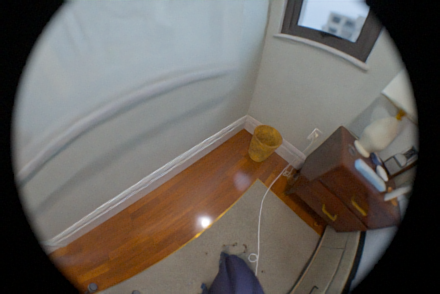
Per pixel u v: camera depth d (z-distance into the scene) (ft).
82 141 0.809
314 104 1.742
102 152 1.085
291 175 2.526
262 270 1.276
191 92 1.596
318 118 1.798
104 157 1.140
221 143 3.453
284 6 1.050
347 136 1.144
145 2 0.419
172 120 1.691
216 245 1.691
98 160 1.082
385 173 0.613
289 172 2.792
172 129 1.810
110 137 1.085
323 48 1.033
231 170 2.874
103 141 1.032
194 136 2.368
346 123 1.322
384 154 0.759
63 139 0.528
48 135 0.431
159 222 1.927
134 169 1.690
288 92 2.095
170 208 2.167
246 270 0.944
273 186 2.546
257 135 3.067
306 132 2.184
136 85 0.868
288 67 1.779
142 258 1.334
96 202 1.330
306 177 1.597
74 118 0.610
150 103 1.254
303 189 1.557
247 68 2.058
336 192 1.012
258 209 2.184
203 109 2.027
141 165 1.765
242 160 3.083
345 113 1.276
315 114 1.819
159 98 1.302
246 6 1.005
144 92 0.960
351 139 1.101
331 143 1.426
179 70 1.171
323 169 1.209
